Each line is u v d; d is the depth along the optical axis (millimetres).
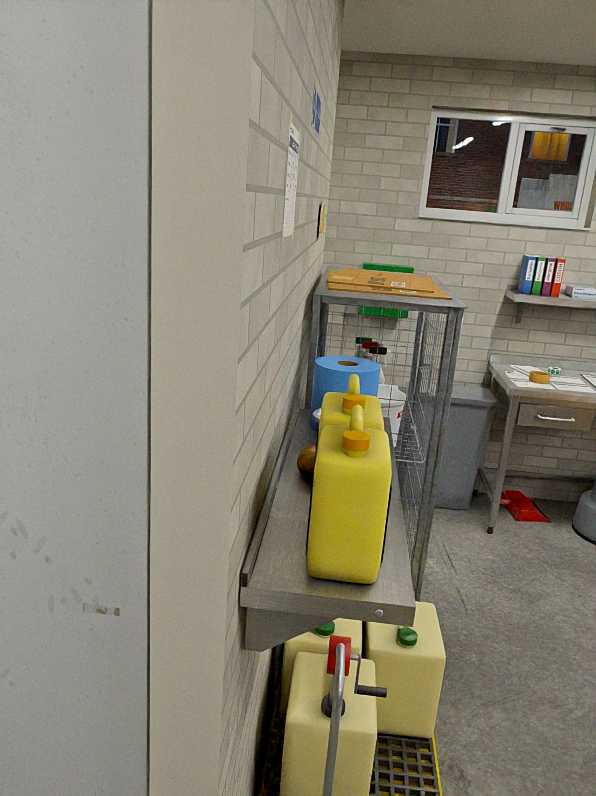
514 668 2649
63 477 1030
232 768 1278
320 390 1820
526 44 3162
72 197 897
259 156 875
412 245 3859
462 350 4020
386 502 1074
